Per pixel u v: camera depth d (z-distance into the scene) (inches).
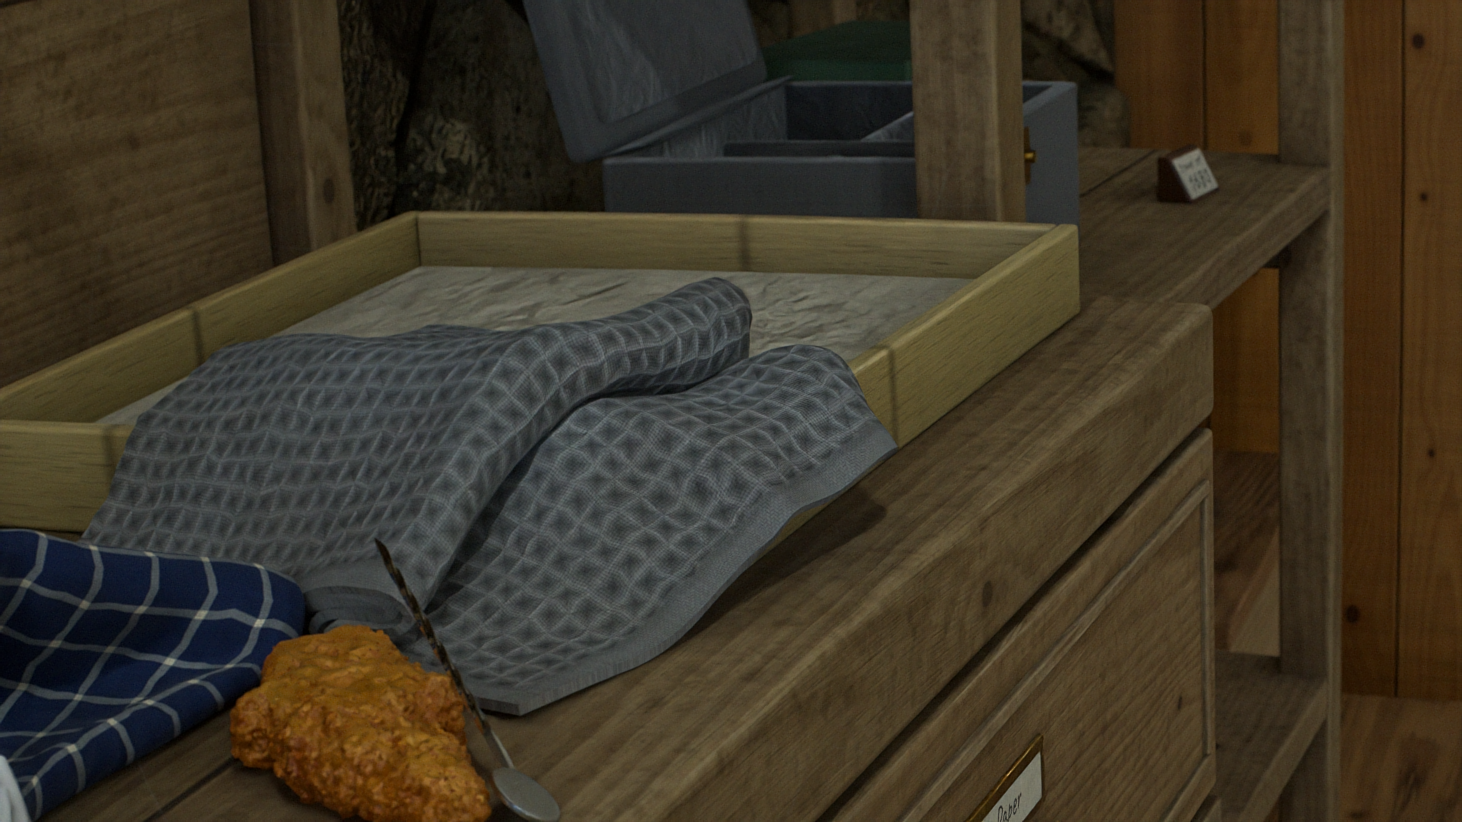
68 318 37.82
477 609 25.85
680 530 26.53
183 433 28.50
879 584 27.38
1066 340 36.72
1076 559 33.83
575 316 36.08
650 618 25.79
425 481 25.58
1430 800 82.42
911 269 38.30
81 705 24.05
